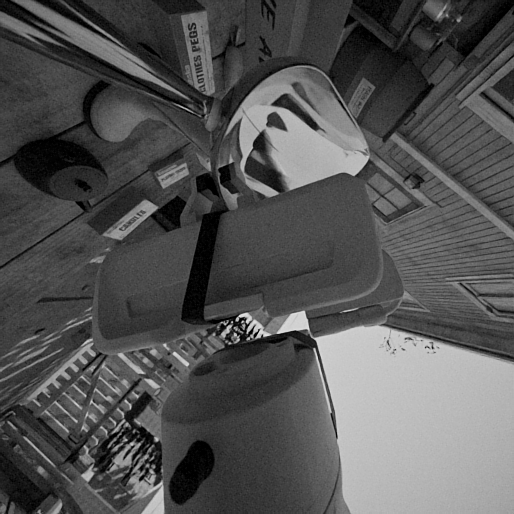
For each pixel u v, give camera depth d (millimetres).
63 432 2049
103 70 74
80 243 430
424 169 2334
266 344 120
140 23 268
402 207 3027
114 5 239
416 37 1340
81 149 297
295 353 110
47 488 1927
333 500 71
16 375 1696
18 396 1938
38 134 262
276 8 335
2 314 397
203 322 93
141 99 282
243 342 138
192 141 291
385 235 3698
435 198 2513
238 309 90
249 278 105
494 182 1986
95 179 312
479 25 1334
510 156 1760
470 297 3418
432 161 2154
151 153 418
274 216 107
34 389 2086
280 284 98
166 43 288
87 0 221
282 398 73
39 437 2016
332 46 520
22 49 209
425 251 3326
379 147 2496
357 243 93
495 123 1653
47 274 417
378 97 1567
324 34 512
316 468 71
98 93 275
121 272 125
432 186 2427
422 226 2979
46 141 268
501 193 2012
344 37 1493
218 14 339
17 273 365
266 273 103
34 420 2012
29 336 1504
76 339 1965
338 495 75
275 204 109
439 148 2075
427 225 2908
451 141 1965
